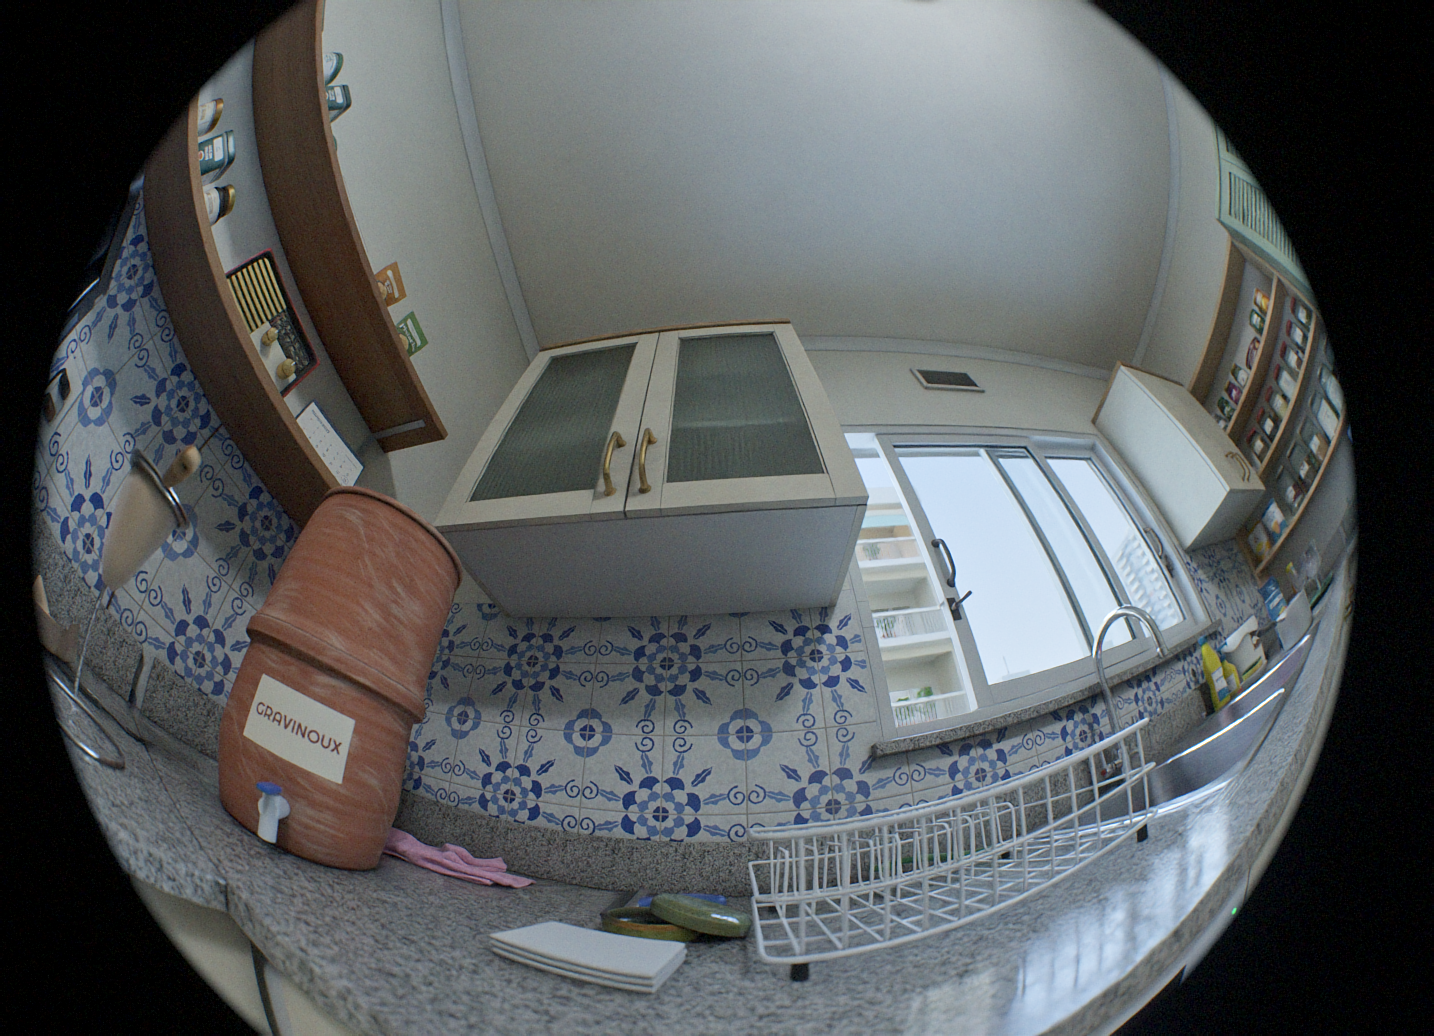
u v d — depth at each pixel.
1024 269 1.188
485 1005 0.086
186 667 0.251
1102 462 1.101
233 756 0.164
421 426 0.775
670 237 1.308
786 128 0.941
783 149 1.010
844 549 0.686
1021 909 0.151
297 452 0.425
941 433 1.200
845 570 0.735
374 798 0.269
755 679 0.754
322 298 0.501
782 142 0.988
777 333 1.009
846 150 0.979
